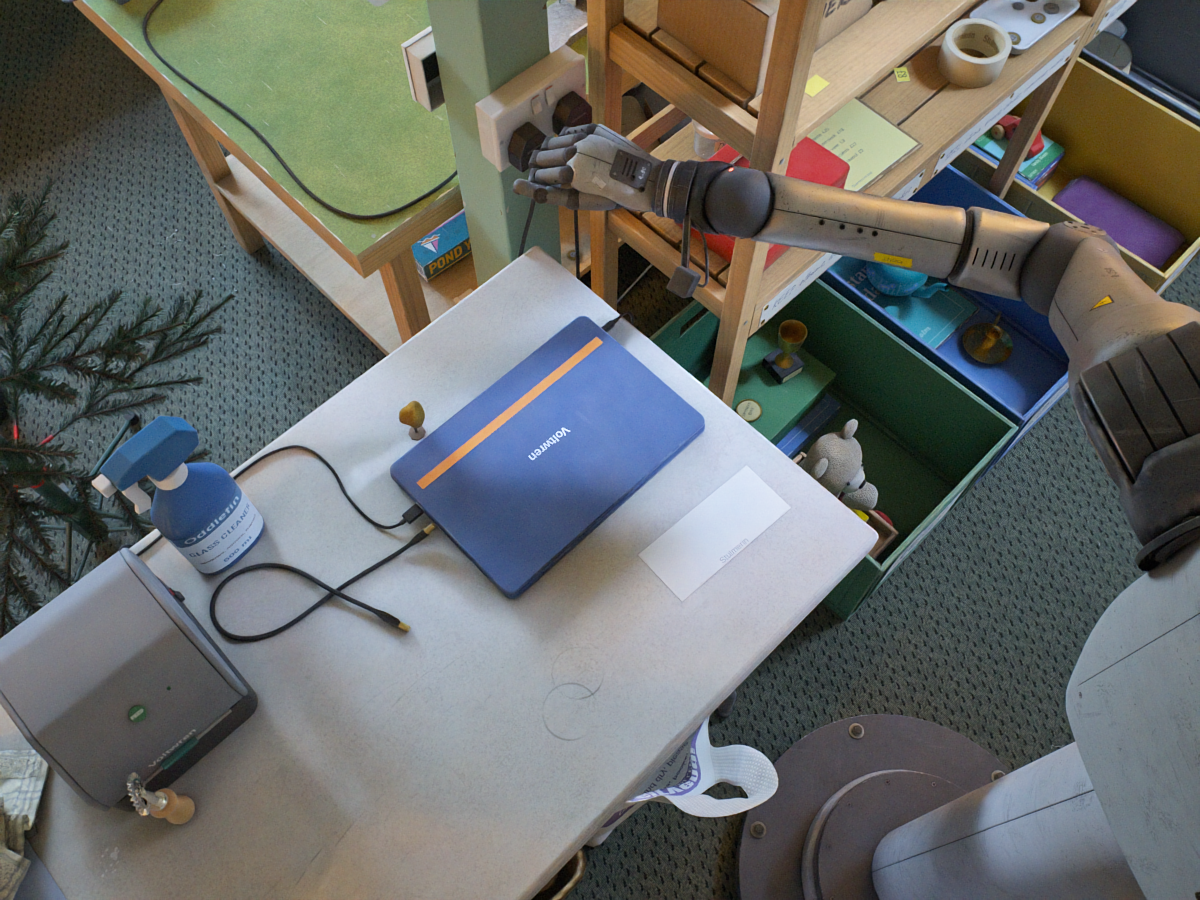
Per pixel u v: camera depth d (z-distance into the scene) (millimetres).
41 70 2607
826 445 1746
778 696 1853
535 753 1090
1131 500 681
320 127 1540
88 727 976
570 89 1240
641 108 2108
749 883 1666
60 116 2533
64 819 1064
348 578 1184
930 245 1007
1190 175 2185
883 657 1885
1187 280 2276
